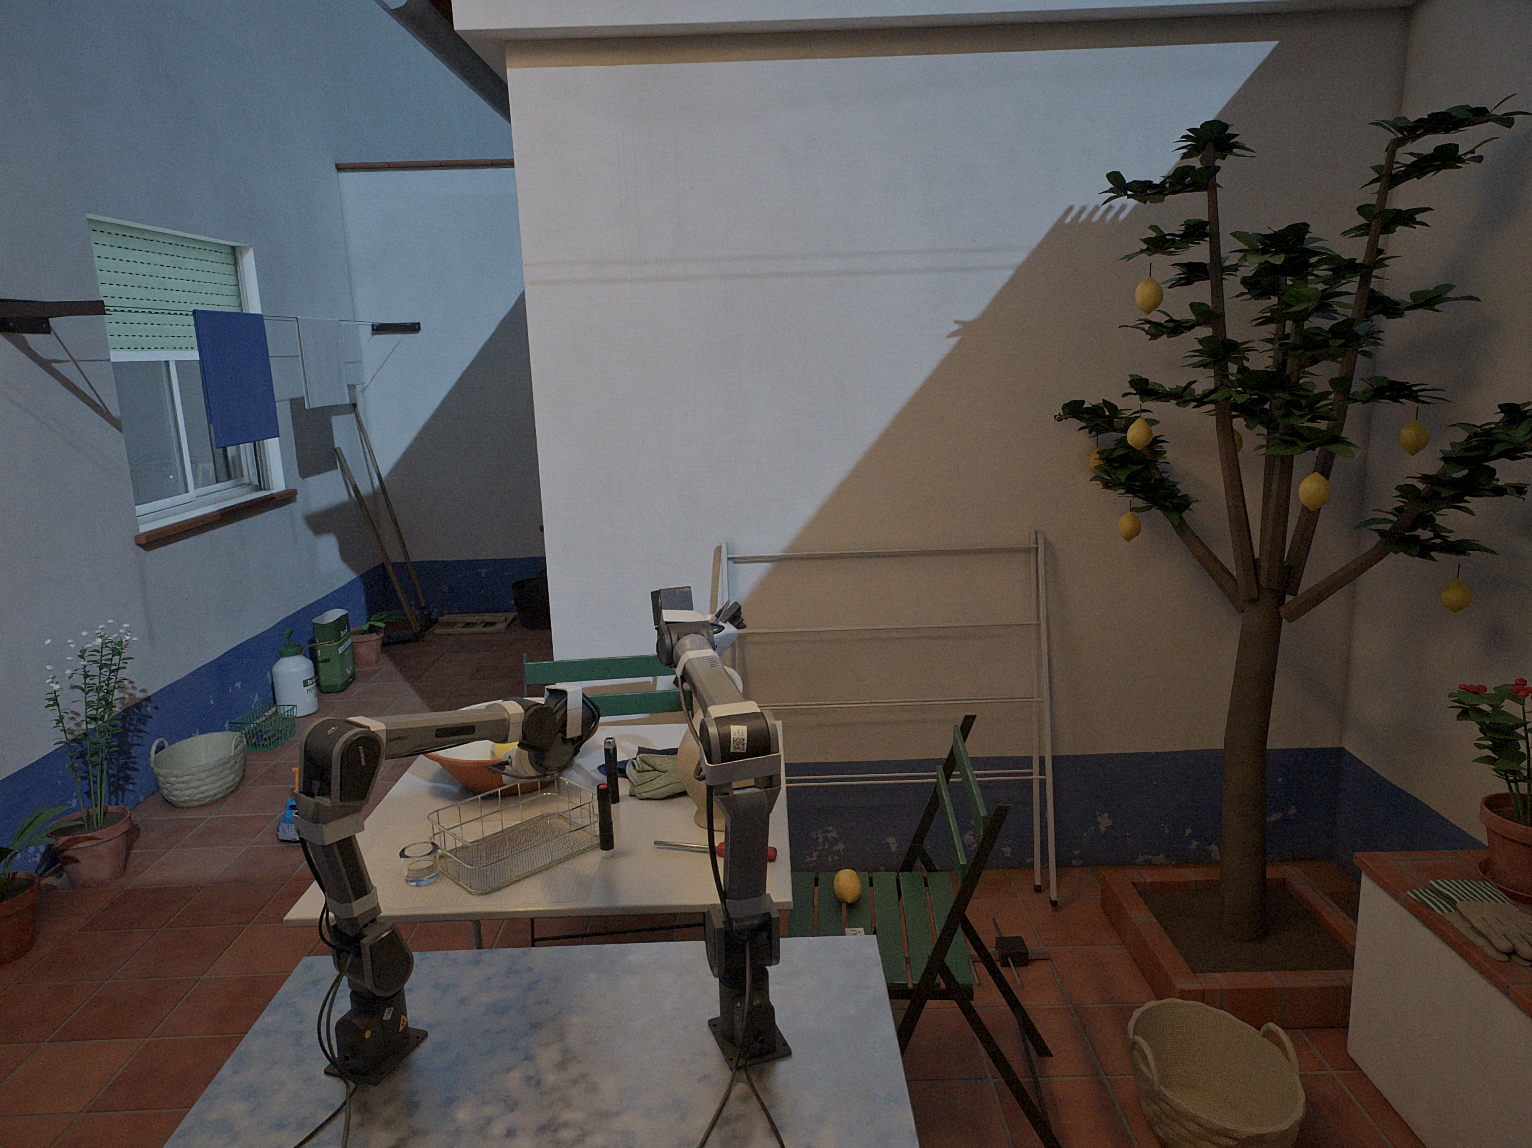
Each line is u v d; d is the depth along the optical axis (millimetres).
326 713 4727
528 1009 1403
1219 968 2498
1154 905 2778
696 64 2677
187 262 4421
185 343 4381
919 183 2741
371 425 6126
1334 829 3132
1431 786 2670
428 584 6328
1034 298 2804
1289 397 2039
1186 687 3036
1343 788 3076
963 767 2017
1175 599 2981
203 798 3771
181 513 4352
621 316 2807
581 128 2708
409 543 6275
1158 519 2932
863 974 1454
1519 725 1947
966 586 2969
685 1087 1246
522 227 2758
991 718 3053
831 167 2731
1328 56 2684
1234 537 2409
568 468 2892
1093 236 2772
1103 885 2890
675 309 2804
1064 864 3151
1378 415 2842
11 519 3239
